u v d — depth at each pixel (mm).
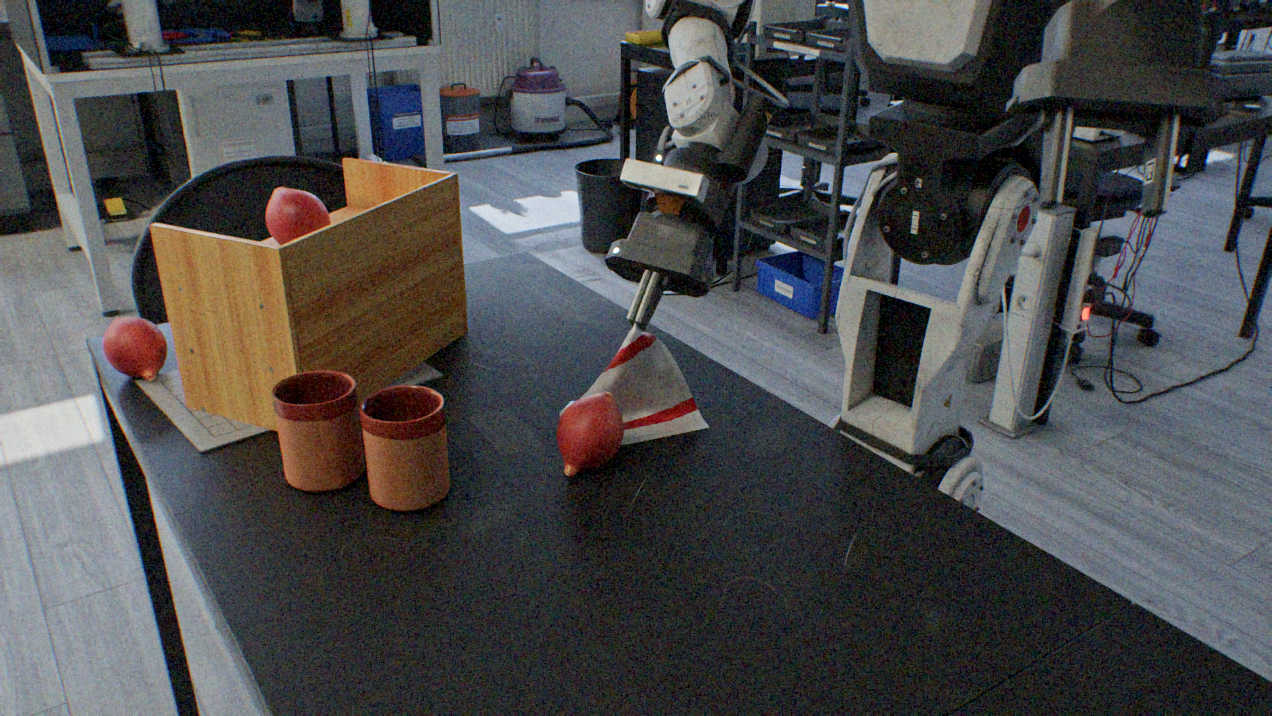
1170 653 843
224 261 1073
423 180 1322
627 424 1177
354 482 1059
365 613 872
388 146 5099
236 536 970
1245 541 2277
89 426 2662
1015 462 2571
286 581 910
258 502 1022
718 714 773
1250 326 3274
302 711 769
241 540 964
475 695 787
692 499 1040
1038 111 664
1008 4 945
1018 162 1164
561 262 3844
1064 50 634
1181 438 2697
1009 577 932
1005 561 953
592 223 3891
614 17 5967
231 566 928
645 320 1120
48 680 1830
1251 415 2820
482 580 915
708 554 956
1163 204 634
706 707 780
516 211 4415
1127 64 627
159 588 1531
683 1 1302
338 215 1353
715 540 976
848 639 852
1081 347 3085
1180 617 2037
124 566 2132
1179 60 624
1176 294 3645
